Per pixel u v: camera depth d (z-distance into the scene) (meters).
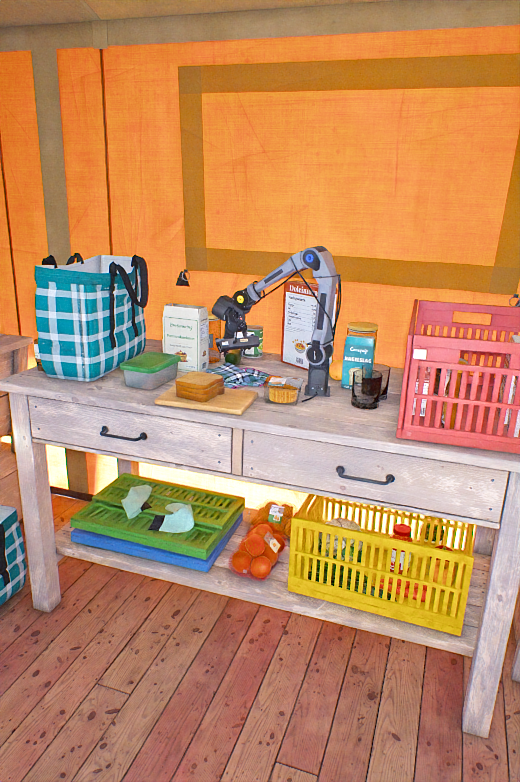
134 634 2.022
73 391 1.769
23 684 1.801
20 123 2.364
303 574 1.963
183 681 1.829
